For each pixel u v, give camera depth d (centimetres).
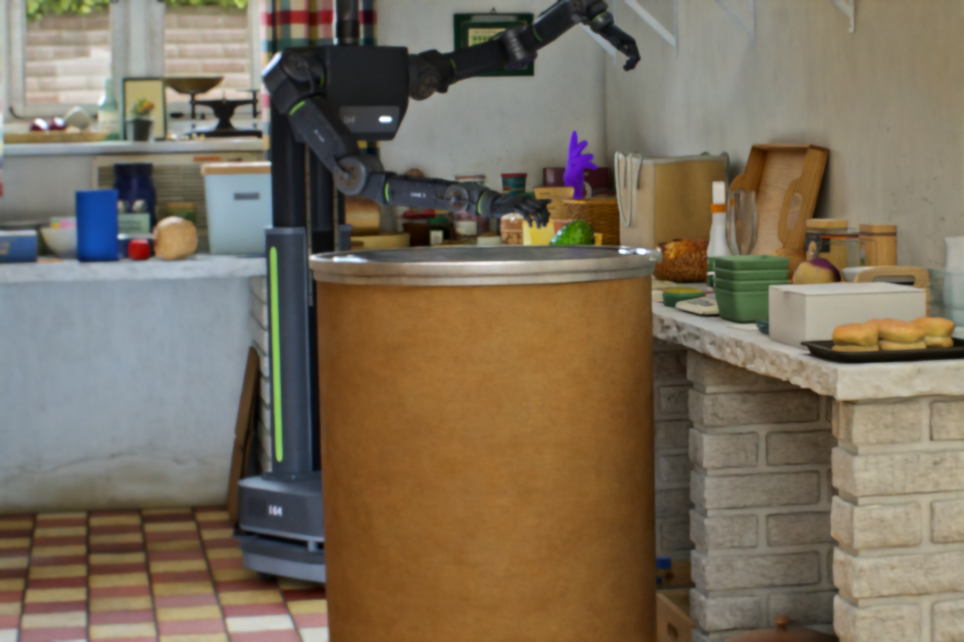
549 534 362.0
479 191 519.2
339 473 370.3
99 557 599.8
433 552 360.3
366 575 366.5
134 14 691.2
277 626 513.7
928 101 435.7
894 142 455.0
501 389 358.0
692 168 554.8
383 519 363.3
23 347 667.0
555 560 362.7
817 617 406.8
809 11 505.3
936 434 322.6
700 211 555.3
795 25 515.5
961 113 419.5
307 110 536.7
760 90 544.0
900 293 345.5
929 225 437.5
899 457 321.6
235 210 645.5
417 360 358.4
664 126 635.2
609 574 369.3
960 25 418.3
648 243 555.2
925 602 325.1
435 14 691.8
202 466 683.2
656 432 478.0
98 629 510.6
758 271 389.2
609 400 367.6
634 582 374.9
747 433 401.1
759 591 404.5
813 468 405.4
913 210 445.8
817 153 494.4
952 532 324.4
